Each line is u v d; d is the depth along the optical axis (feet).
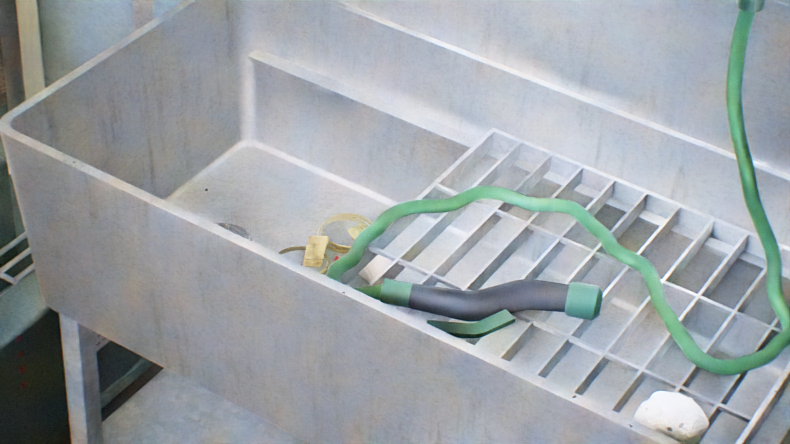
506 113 6.289
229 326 5.580
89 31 7.667
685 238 6.004
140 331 5.933
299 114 6.893
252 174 6.928
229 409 7.067
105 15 7.544
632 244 6.238
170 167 6.700
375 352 5.190
